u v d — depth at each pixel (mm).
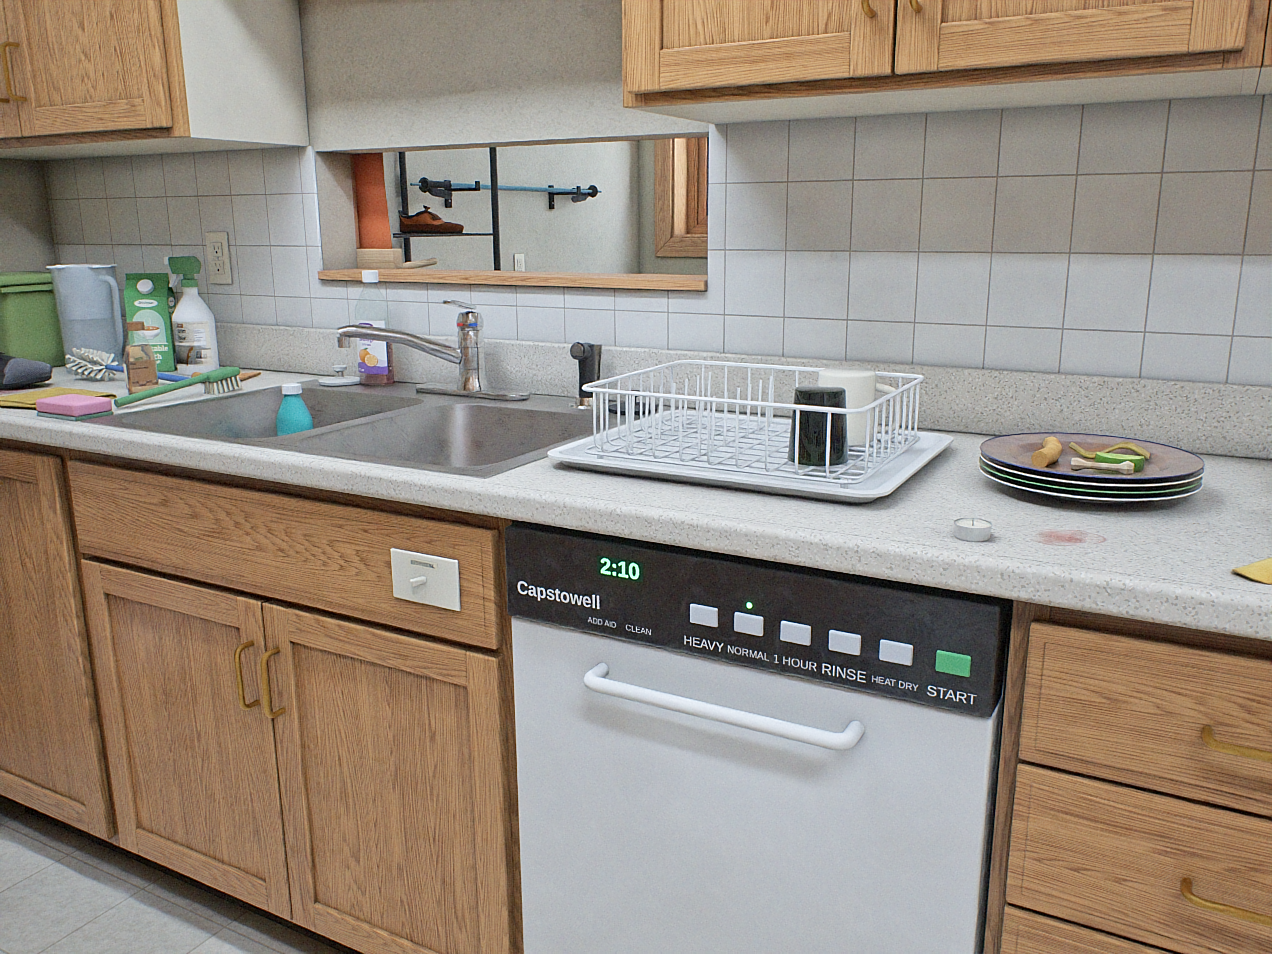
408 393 1975
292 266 2222
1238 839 955
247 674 1613
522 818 1389
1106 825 1011
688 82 1365
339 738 1551
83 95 1961
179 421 1842
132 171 2405
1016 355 1544
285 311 2261
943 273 1570
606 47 1769
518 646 1329
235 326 2328
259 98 2012
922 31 1212
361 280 2121
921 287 1590
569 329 1916
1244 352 1401
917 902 1128
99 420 1719
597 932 1367
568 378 1924
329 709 1548
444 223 3452
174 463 1568
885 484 1207
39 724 1962
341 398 2013
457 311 2033
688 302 1787
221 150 2243
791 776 1172
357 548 1434
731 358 1755
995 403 1561
